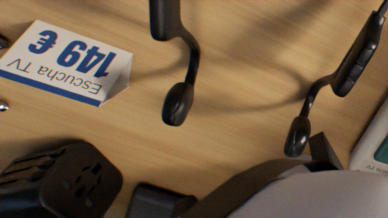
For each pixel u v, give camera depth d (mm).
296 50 210
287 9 194
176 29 165
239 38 205
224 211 51
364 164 242
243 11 195
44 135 253
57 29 200
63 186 230
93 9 194
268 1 191
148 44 208
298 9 194
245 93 229
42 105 236
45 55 191
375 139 229
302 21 198
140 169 275
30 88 228
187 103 176
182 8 194
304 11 195
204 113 240
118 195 295
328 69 218
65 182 234
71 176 237
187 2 192
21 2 192
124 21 199
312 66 216
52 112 240
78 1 192
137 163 271
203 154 264
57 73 190
